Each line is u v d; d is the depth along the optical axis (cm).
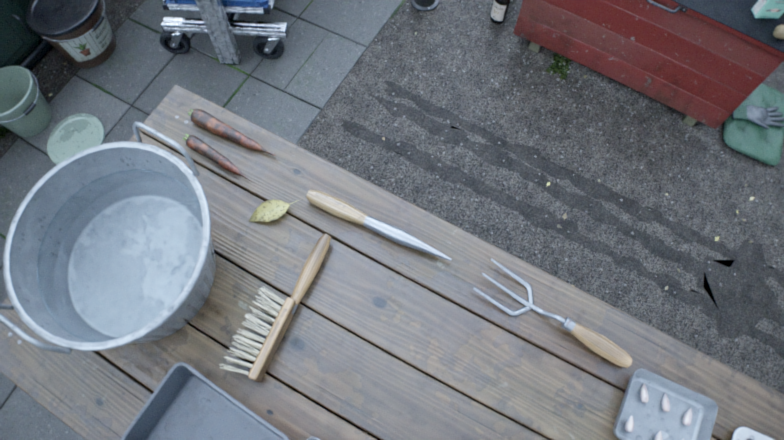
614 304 177.9
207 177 103.7
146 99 208.9
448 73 214.7
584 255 184.9
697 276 181.4
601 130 205.0
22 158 198.2
